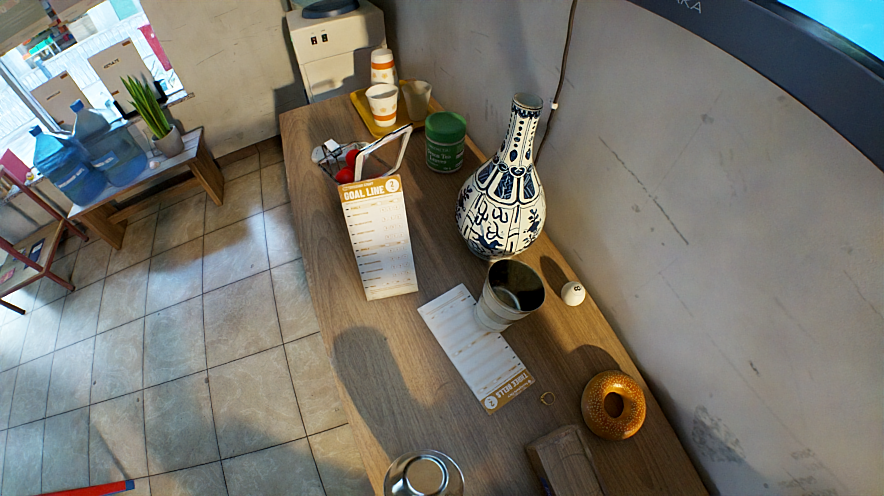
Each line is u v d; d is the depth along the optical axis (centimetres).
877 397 10.4
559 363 41.8
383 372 42.1
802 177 15.2
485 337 44.0
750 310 22.3
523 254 52.8
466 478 33.4
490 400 38.8
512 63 47.5
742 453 23.8
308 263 52.6
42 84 92.3
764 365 21.1
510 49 46.3
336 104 81.9
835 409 13.8
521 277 43.3
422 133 72.5
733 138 20.1
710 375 28.3
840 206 12.8
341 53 90.5
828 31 6.1
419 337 45.0
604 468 32.5
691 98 22.7
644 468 31.6
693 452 31.8
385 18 97.3
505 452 35.2
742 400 23.9
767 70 9.1
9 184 108.7
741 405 24.1
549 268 51.1
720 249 24.7
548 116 44.9
